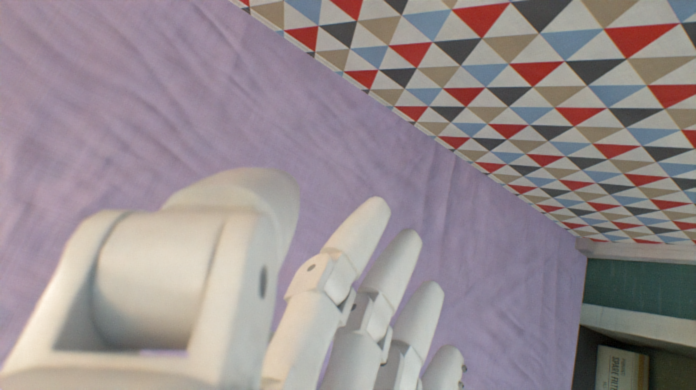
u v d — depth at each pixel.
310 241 0.504
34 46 0.361
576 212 0.749
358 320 0.113
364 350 0.106
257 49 0.486
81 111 0.378
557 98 0.457
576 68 0.404
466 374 0.642
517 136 0.561
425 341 0.130
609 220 0.737
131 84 0.404
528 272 0.762
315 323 0.094
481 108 0.523
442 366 0.135
